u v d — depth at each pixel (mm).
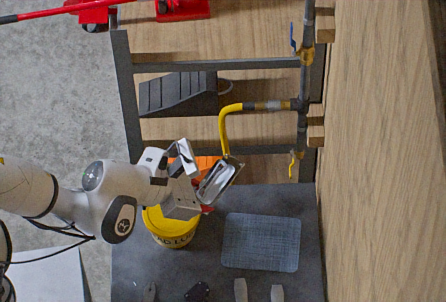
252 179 3581
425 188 1522
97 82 4374
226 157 3082
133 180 2774
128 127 3058
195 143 3178
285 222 3107
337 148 2643
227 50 2858
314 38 2769
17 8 4538
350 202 2417
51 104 4332
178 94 3167
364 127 2138
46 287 3194
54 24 4500
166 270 3048
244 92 3252
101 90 4358
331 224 2857
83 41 4462
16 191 2575
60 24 4500
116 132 4273
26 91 4360
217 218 3117
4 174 2556
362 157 2184
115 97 4343
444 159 1385
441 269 1430
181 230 2996
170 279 3036
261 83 3266
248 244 3078
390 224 1851
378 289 2025
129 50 2784
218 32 2883
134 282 3034
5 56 4434
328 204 2918
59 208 2803
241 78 3274
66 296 3181
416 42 1549
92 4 2833
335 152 2693
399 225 1757
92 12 4393
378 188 1977
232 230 3098
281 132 3191
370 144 2061
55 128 4284
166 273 3044
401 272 1755
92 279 4002
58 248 3248
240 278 3013
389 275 1884
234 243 3080
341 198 2596
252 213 3122
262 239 3084
